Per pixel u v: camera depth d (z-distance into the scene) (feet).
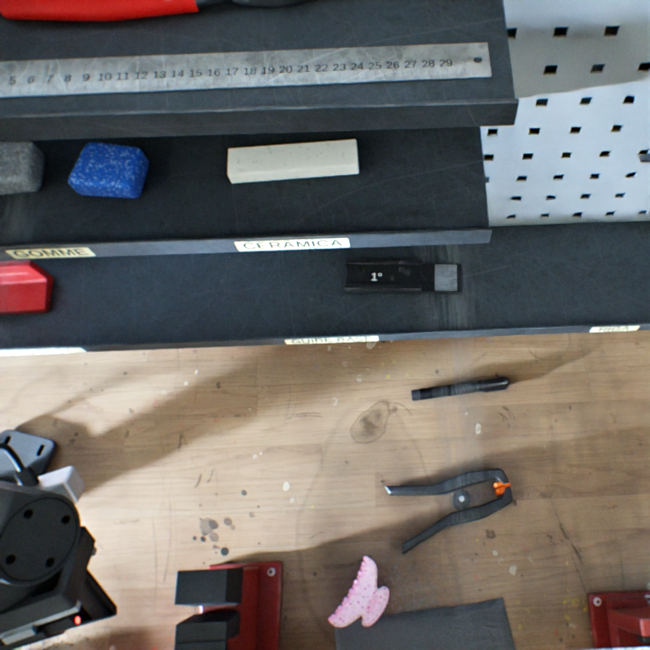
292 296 2.261
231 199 1.573
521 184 2.121
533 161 1.999
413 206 1.572
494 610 2.487
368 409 2.779
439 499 2.643
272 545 2.569
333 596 2.502
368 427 2.747
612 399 2.810
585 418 2.777
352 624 2.462
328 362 2.856
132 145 1.628
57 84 1.121
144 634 2.444
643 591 2.485
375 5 1.203
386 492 2.651
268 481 2.661
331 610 2.484
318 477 2.670
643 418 2.780
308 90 1.127
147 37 1.167
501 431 2.751
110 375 2.821
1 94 1.111
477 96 1.127
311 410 2.775
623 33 1.519
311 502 2.632
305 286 2.276
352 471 2.681
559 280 2.298
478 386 2.772
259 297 2.258
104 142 1.630
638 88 1.704
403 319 2.234
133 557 2.545
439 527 2.515
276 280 2.283
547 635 2.461
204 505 2.622
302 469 2.681
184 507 2.618
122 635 2.442
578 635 2.462
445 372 2.846
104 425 2.739
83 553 1.692
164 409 2.768
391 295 2.268
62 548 1.417
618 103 1.758
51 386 2.799
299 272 2.296
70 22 1.178
